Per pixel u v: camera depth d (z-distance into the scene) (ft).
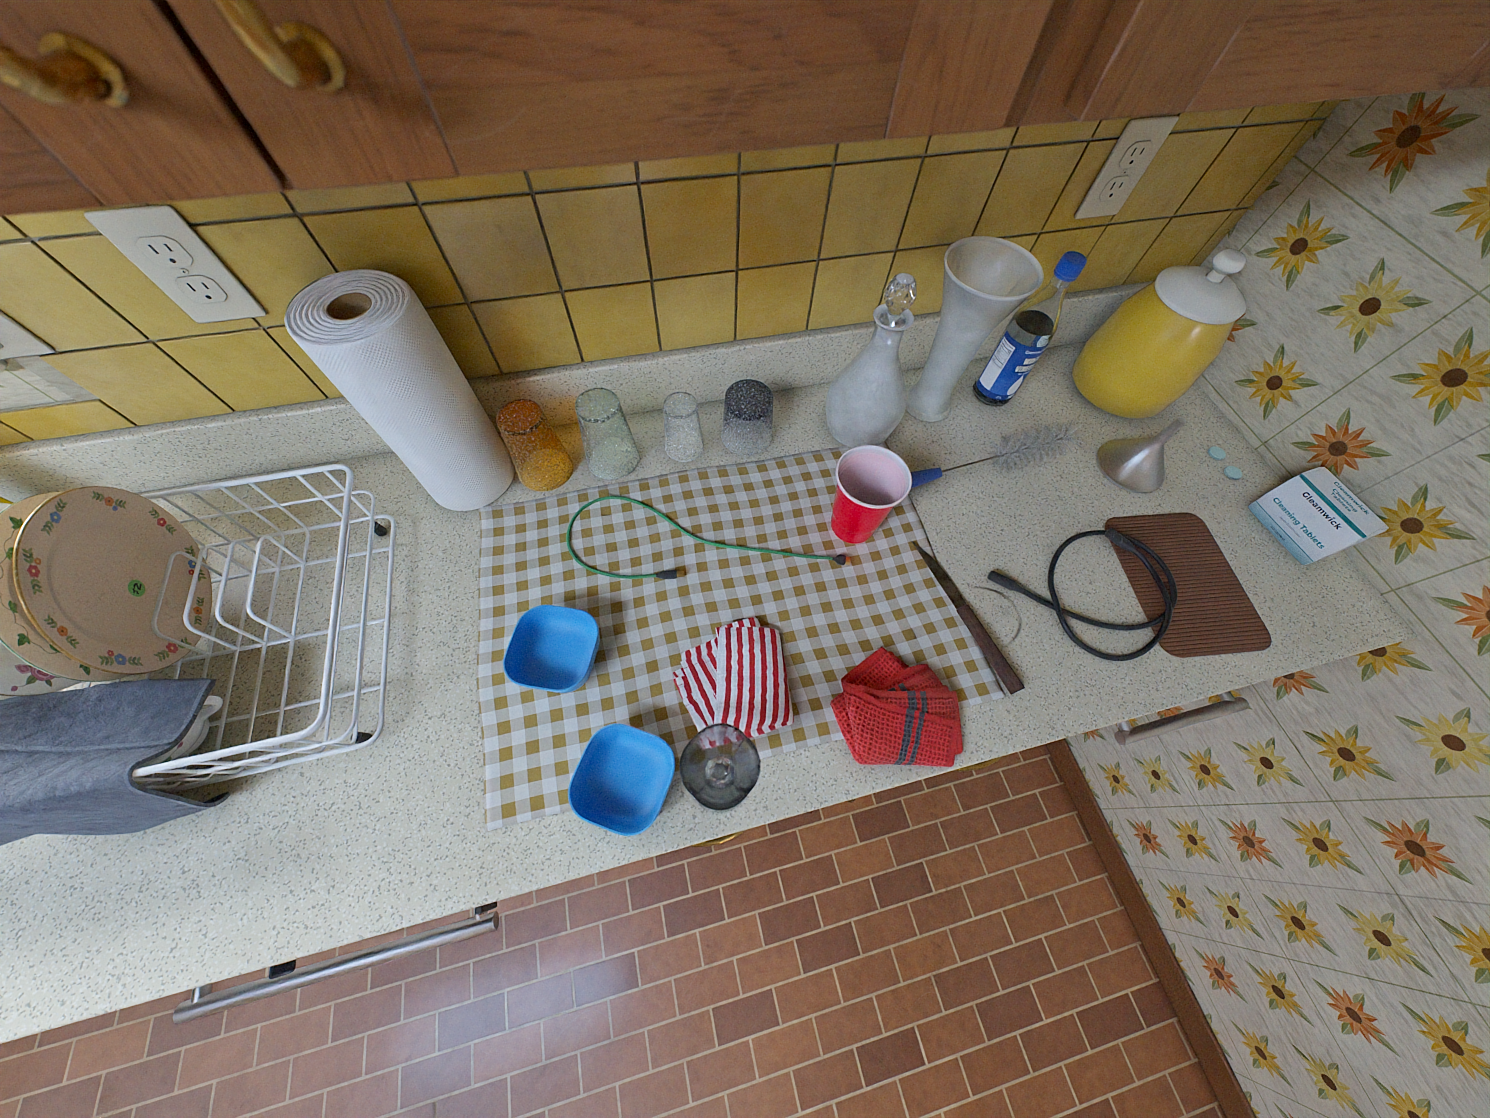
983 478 2.591
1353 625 2.297
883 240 2.220
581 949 4.060
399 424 1.874
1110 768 4.215
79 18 0.573
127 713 1.637
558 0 0.651
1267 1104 3.456
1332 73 0.981
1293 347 2.511
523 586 2.222
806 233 2.105
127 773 1.461
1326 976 2.938
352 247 1.750
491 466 2.280
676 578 2.269
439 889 1.717
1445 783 2.298
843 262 2.263
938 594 2.281
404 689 2.009
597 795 1.841
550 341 2.247
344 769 1.871
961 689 2.090
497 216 1.776
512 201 1.748
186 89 0.639
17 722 1.575
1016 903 4.317
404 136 0.728
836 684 2.081
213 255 1.662
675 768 1.912
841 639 2.170
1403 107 2.026
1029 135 1.982
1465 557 2.106
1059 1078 3.821
